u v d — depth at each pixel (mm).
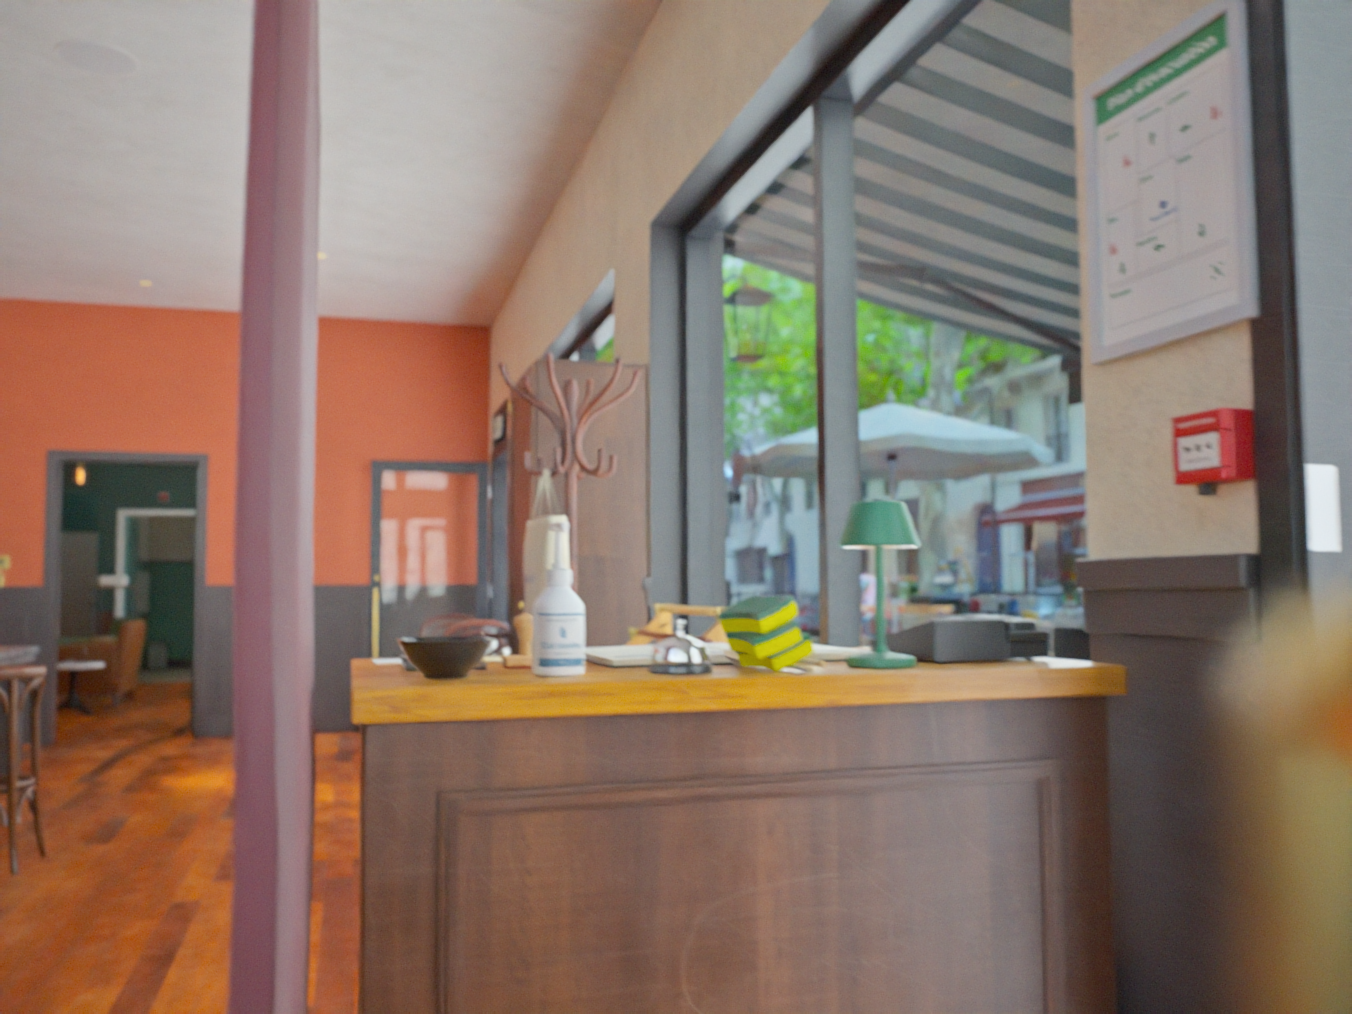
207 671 8490
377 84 4810
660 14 4151
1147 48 1559
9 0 4098
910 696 1450
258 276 1031
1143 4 1595
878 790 1455
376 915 1272
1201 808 1468
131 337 8486
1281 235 1342
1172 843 1519
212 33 4356
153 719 9624
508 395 8105
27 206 6302
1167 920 1526
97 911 3871
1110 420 1655
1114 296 1634
